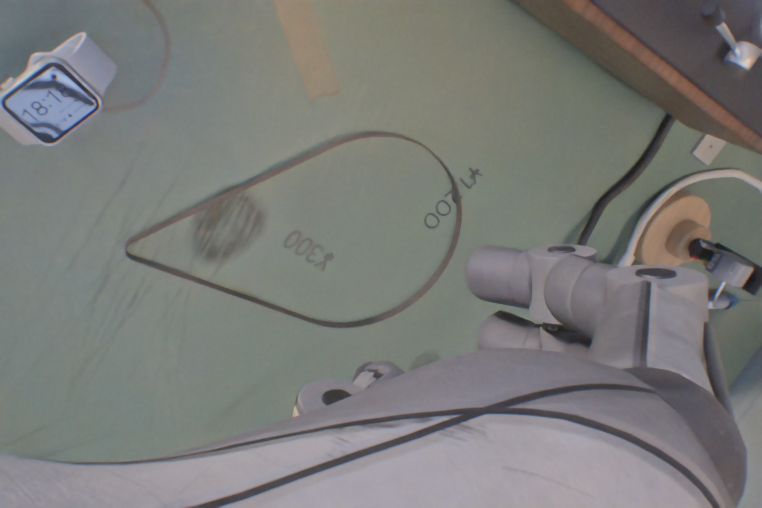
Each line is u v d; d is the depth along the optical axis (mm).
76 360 327
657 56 296
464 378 56
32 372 320
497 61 348
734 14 298
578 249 144
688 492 56
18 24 254
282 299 361
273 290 355
